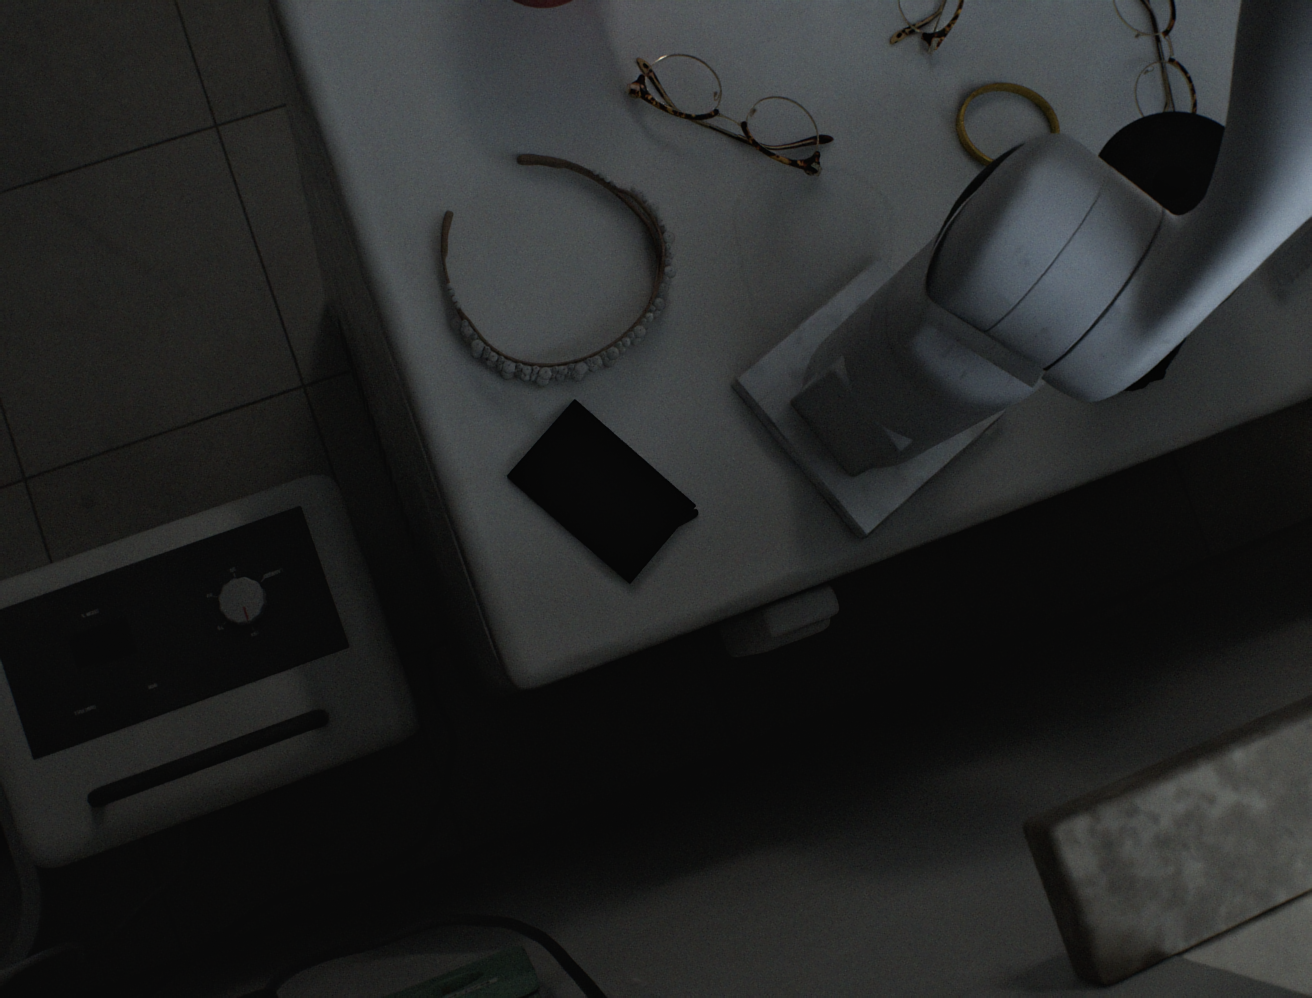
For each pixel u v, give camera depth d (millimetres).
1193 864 524
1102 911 516
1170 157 819
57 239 1734
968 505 973
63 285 1729
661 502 933
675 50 980
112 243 1744
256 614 1196
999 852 785
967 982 583
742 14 991
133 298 1740
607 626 926
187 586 1206
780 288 971
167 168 1765
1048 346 654
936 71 1008
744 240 971
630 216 961
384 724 1220
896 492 949
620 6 978
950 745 1235
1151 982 503
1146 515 1909
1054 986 538
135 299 1741
